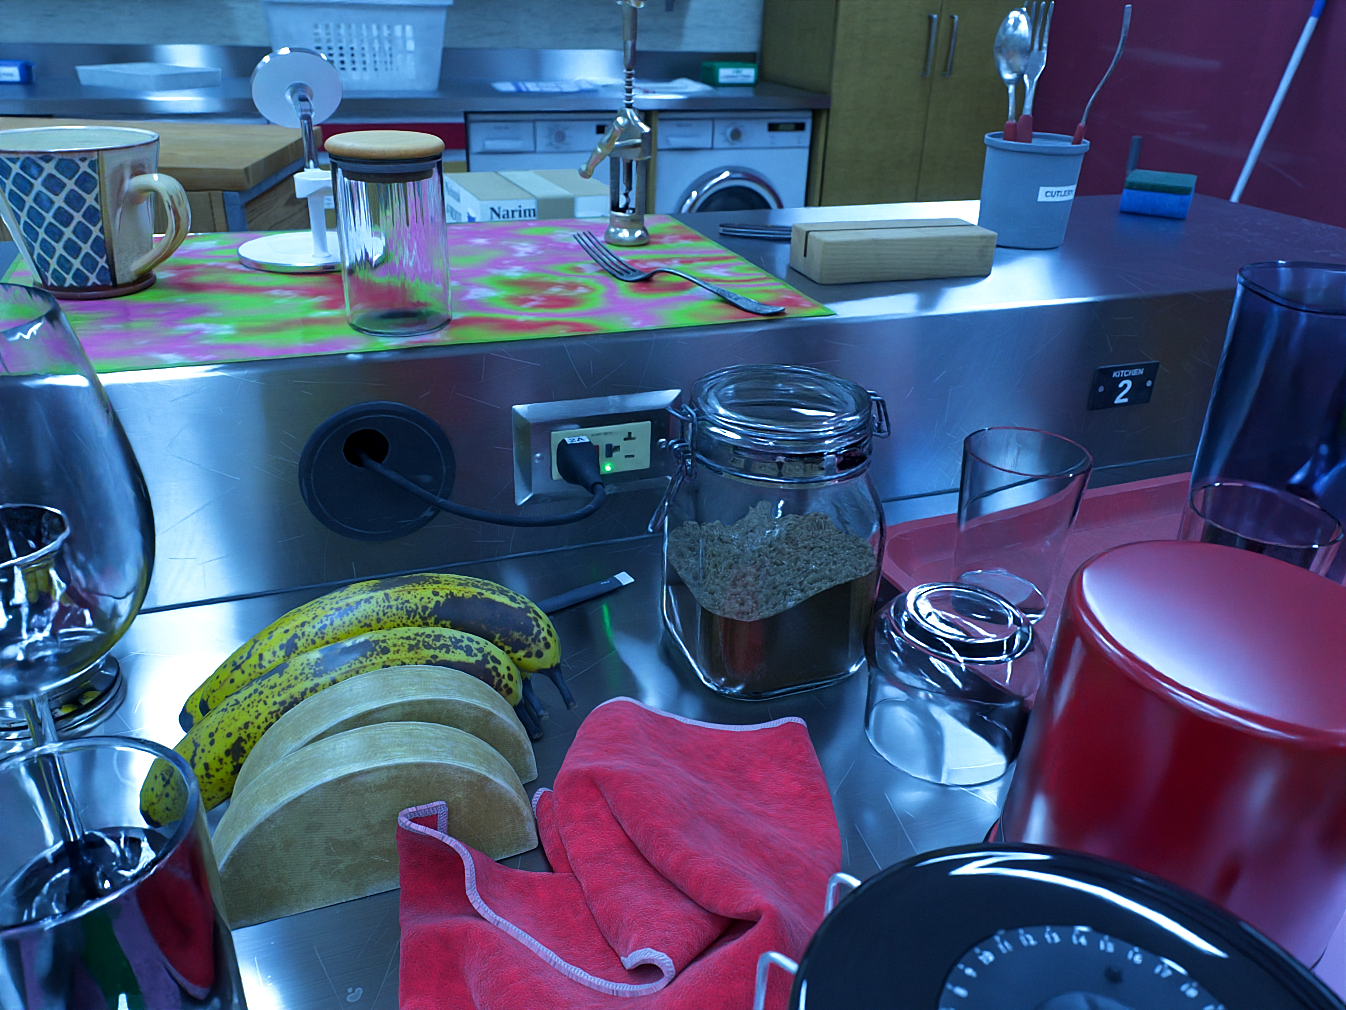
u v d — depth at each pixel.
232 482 0.612
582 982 0.390
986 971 0.229
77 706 0.521
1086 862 0.261
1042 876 0.255
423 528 0.669
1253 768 0.317
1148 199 1.075
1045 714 0.382
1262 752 0.314
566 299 0.727
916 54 3.743
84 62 3.371
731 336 0.687
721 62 3.918
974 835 0.485
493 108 3.269
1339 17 2.868
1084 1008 0.221
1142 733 0.335
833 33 3.623
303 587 0.655
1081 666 0.356
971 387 0.778
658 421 0.689
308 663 0.477
